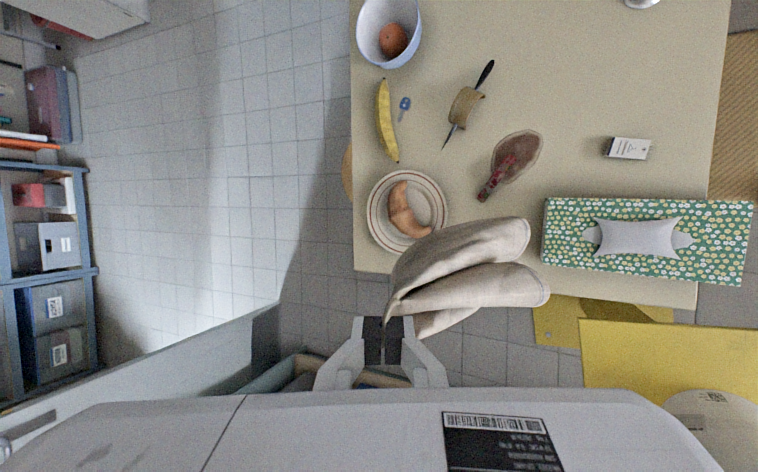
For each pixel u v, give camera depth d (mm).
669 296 465
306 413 90
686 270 409
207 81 1892
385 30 560
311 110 1598
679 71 441
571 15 486
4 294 2146
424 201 604
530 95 516
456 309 201
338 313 1638
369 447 82
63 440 82
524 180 530
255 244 1855
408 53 537
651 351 485
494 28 531
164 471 77
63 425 86
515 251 261
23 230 2500
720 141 643
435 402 95
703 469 83
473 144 560
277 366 1534
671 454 86
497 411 93
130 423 87
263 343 1688
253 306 1904
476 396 98
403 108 608
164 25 2000
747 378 444
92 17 1988
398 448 82
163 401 94
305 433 85
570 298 1160
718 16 422
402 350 133
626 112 467
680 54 439
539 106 512
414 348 125
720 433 404
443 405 94
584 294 508
